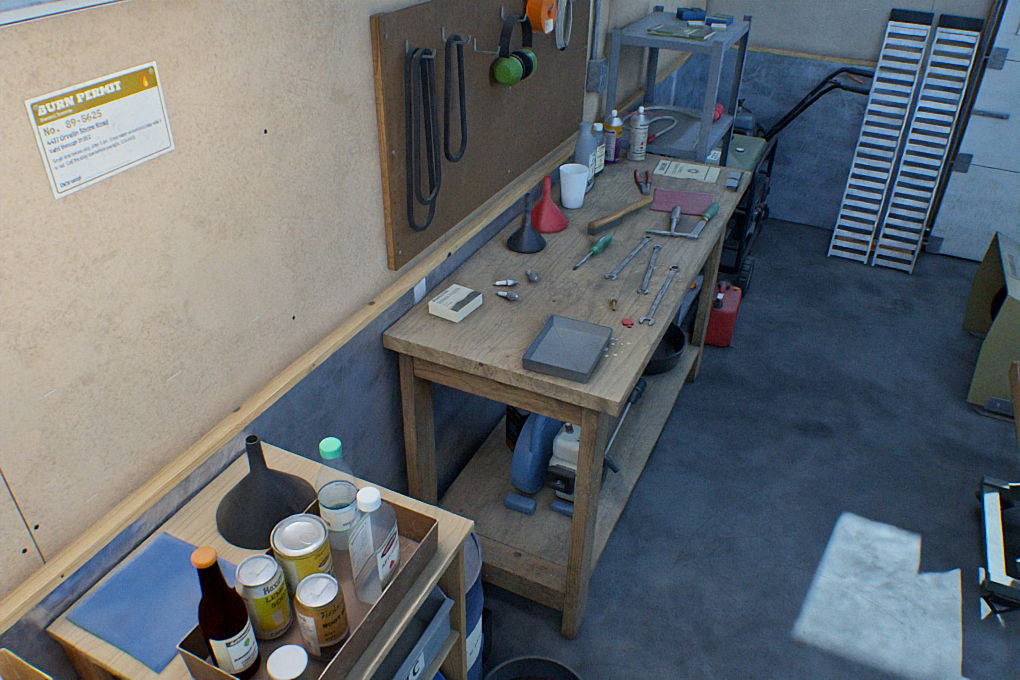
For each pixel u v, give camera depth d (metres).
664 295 1.947
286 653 0.988
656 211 2.389
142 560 1.194
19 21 0.868
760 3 3.990
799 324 3.522
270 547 1.139
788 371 3.205
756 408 2.991
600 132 2.885
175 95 1.106
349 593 1.154
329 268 1.574
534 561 2.110
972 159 3.844
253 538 1.219
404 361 1.833
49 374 1.032
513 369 1.664
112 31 0.984
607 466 2.203
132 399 1.181
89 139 0.995
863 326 3.518
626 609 2.195
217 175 1.224
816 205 4.367
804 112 4.142
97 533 1.153
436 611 1.399
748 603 2.216
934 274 3.969
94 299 1.070
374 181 1.642
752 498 2.577
